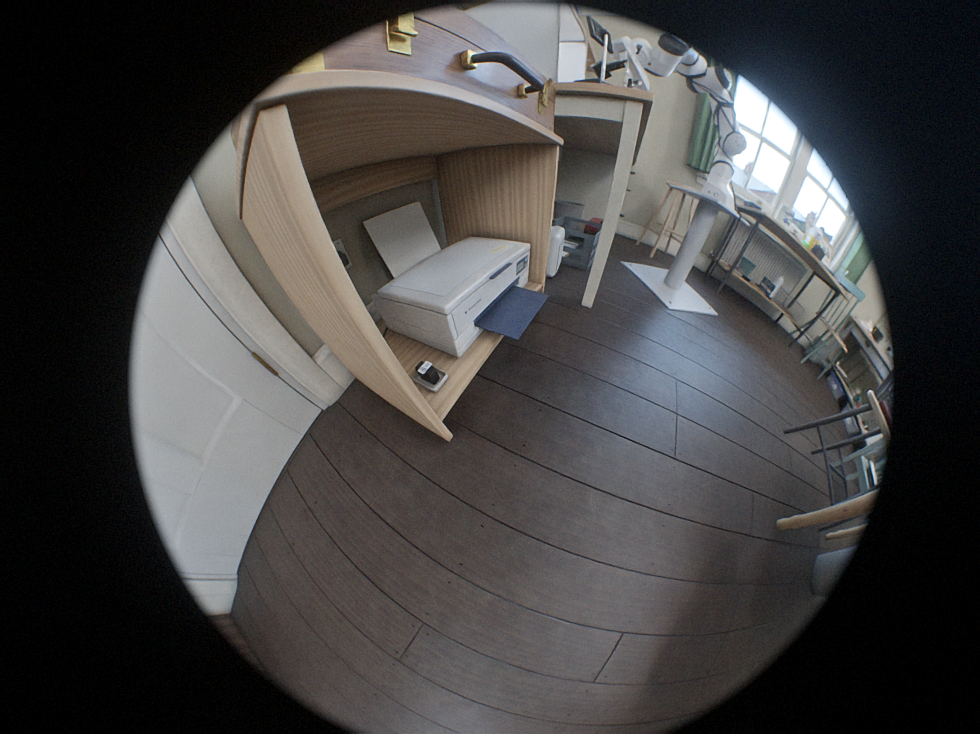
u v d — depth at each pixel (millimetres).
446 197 495
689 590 212
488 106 102
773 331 872
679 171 787
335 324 188
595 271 608
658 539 302
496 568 295
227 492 163
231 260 111
